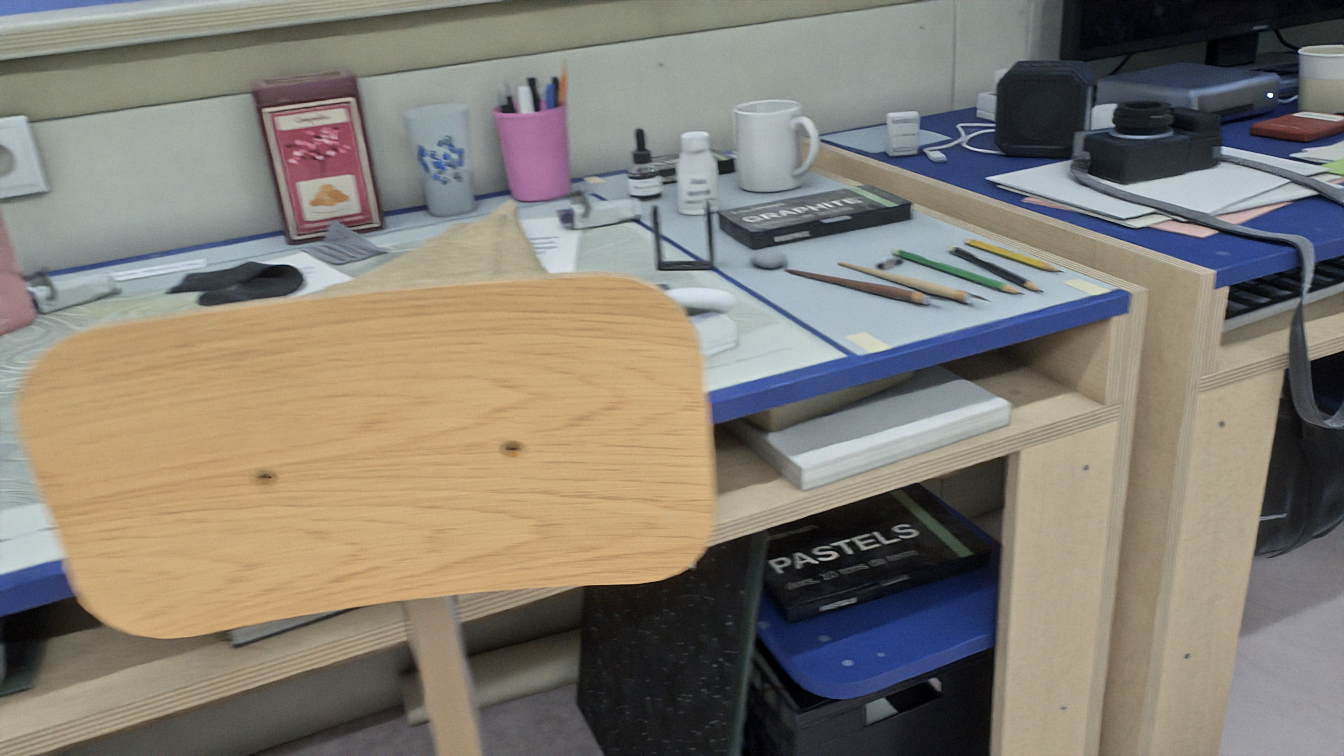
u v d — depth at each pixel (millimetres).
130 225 1274
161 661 739
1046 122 1349
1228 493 1084
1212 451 1050
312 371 586
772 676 1389
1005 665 1046
